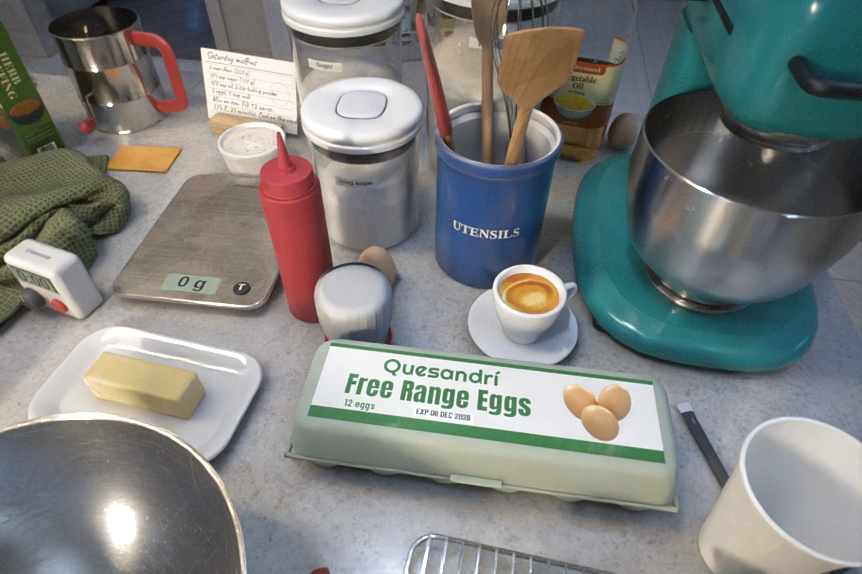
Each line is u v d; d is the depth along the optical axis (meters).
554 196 0.744
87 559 0.411
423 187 0.755
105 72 0.775
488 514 0.451
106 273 0.636
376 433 0.424
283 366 0.550
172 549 0.405
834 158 0.525
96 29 0.834
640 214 0.505
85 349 0.546
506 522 0.447
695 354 0.533
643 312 0.555
